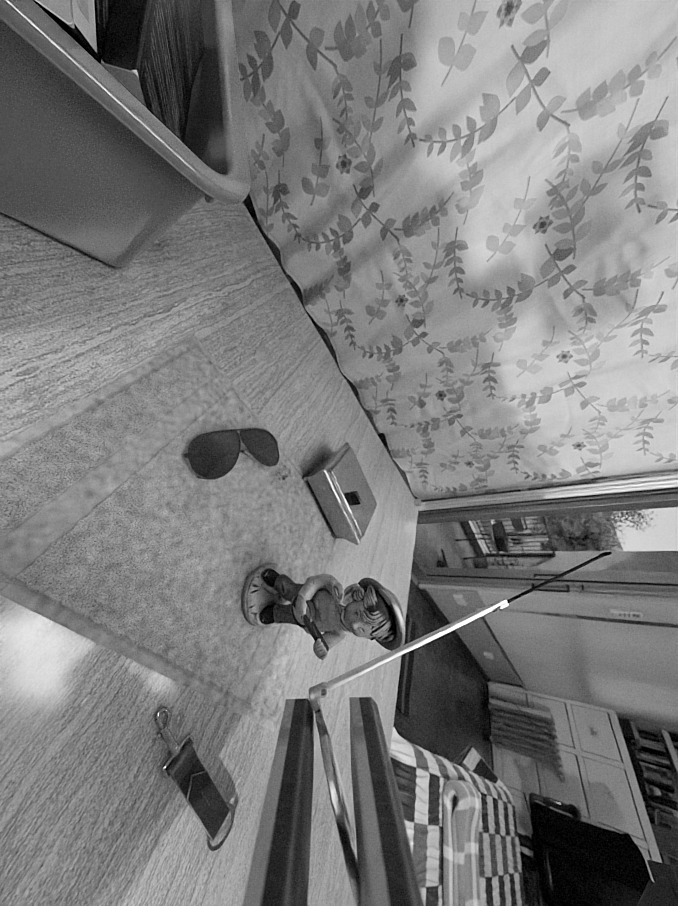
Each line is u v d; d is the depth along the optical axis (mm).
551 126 386
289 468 476
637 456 630
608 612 1900
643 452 623
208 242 449
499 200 442
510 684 3325
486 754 2968
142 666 263
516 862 1369
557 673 2691
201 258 430
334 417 638
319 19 386
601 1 319
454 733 2454
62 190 232
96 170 219
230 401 408
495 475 786
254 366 469
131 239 279
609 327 509
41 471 235
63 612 227
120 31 174
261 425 446
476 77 388
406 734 1859
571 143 385
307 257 583
